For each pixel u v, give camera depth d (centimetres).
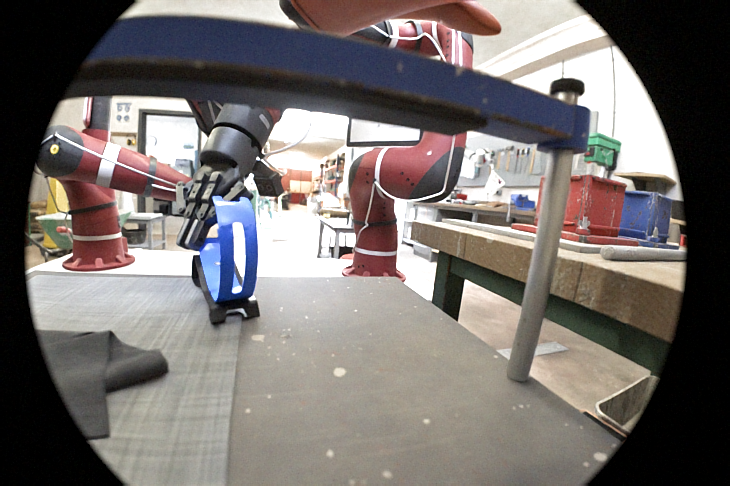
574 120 17.9
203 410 16.5
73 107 388.9
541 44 278.9
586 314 26.5
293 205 1778.2
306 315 32.4
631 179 211.7
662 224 50.5
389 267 86.2
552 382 143.4
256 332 27.5
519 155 342.5
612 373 150.2
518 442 16.0
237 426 15.9
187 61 11.3
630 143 217.2
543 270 20.8
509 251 33.0
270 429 16.0
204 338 25.0
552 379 146.2
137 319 26.7
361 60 13.2
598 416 73.7
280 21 308.5
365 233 84.4
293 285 42.3
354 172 77.1
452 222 54.5
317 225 792.2
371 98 13.9
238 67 11.9
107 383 16.2
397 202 619.3
